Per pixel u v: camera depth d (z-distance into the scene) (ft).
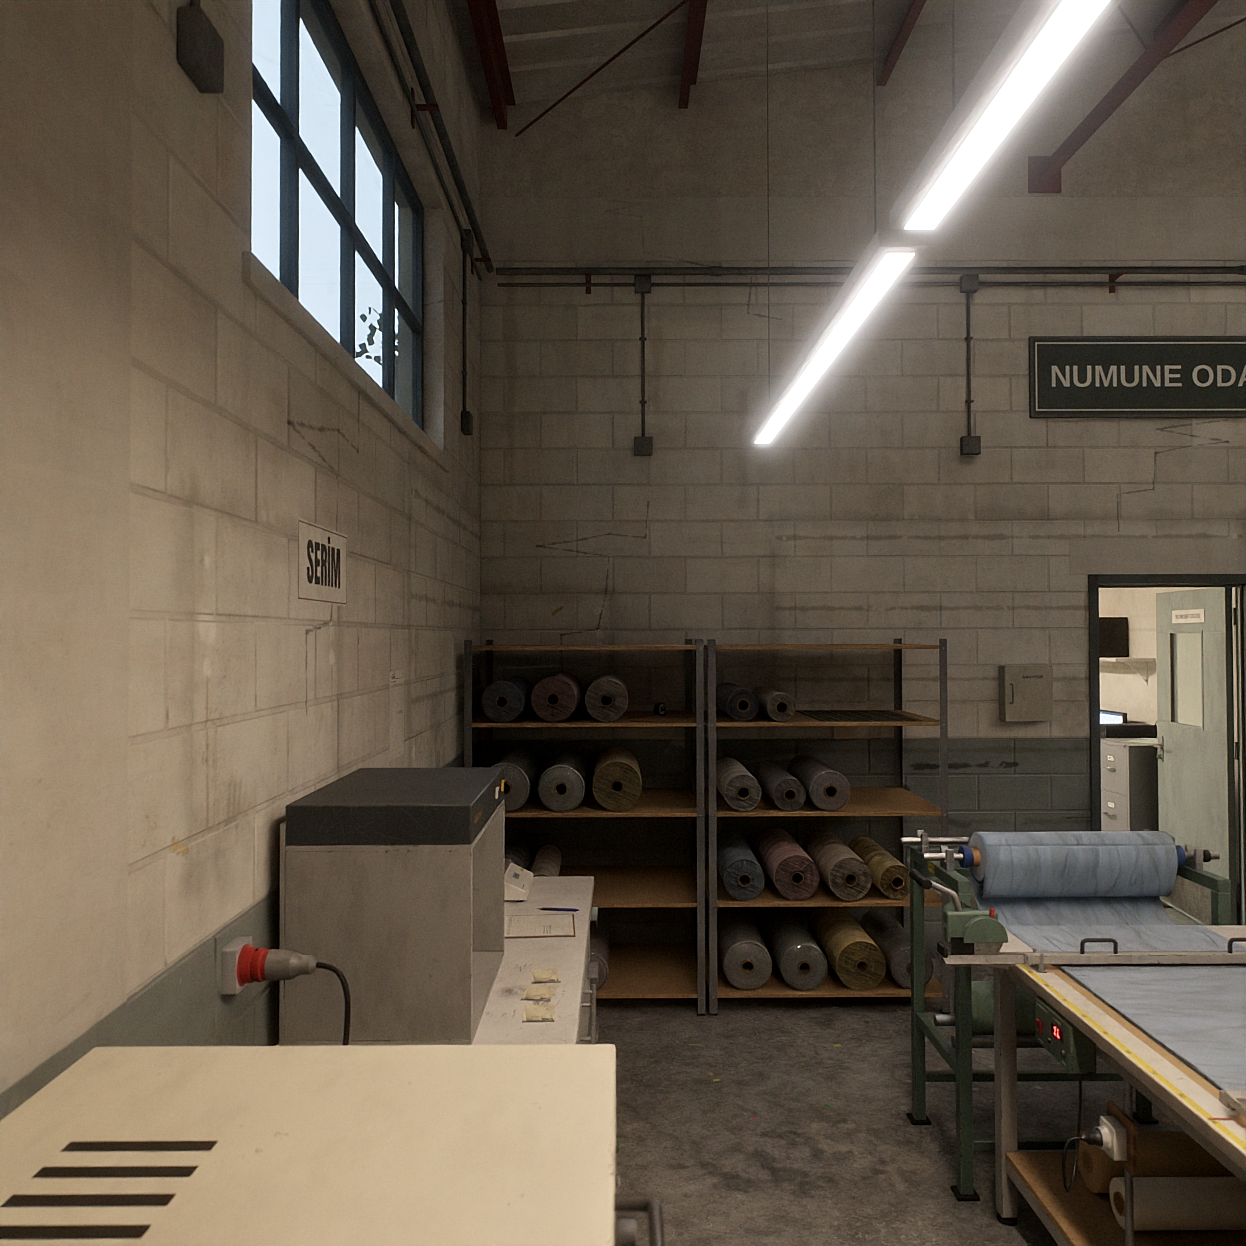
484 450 17.479
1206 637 18.930
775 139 17.595
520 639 17.417
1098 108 15.406
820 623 17.442
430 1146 3.402
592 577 17.442
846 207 17.558
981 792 17.402
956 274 17.567
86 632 4.550
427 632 12.656
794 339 17.541
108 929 4.737
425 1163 3.292
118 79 4.856
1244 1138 5.676
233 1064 4.062
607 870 16.873
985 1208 9.754
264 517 6.860
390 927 6.849
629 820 17.366
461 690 15.379
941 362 17.537
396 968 6.844
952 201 7.234
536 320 17.522
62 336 4.361
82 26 4.531
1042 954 8.476
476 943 8.766
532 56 16.241
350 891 6.852
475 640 16.879
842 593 17.464
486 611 17.422
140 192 5.092
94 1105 3.709
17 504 4.031
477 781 7.959
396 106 11.267
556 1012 7.447
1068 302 17.567
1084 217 17.573
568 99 17.592
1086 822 17.409
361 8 9.512
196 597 5.754
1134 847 10.280
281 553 7.200
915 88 17.622
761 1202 9.869
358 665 9.330
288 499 7.358
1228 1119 5.895
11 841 3.984
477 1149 3.382
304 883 6.852
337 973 6.201
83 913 4.517
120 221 4.872
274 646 7.053
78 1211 3.023
